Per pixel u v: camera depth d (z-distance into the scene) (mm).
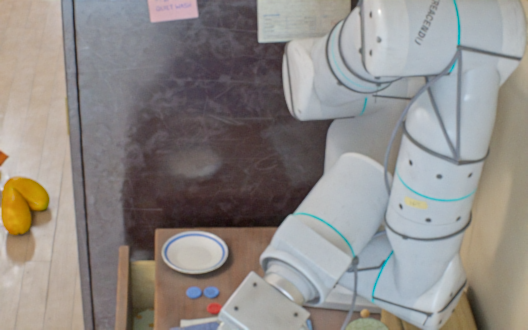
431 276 1452
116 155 1958
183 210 2033
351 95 1538
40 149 3660
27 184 3361
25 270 3149
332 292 1837
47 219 3350
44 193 3371
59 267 3167
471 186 1376
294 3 1822
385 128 1685
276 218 2058
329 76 1521
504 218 1508
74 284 3109
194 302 1831
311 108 1636
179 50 1854
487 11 1264
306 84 1604
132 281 1997
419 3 1253
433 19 1248
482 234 1619
